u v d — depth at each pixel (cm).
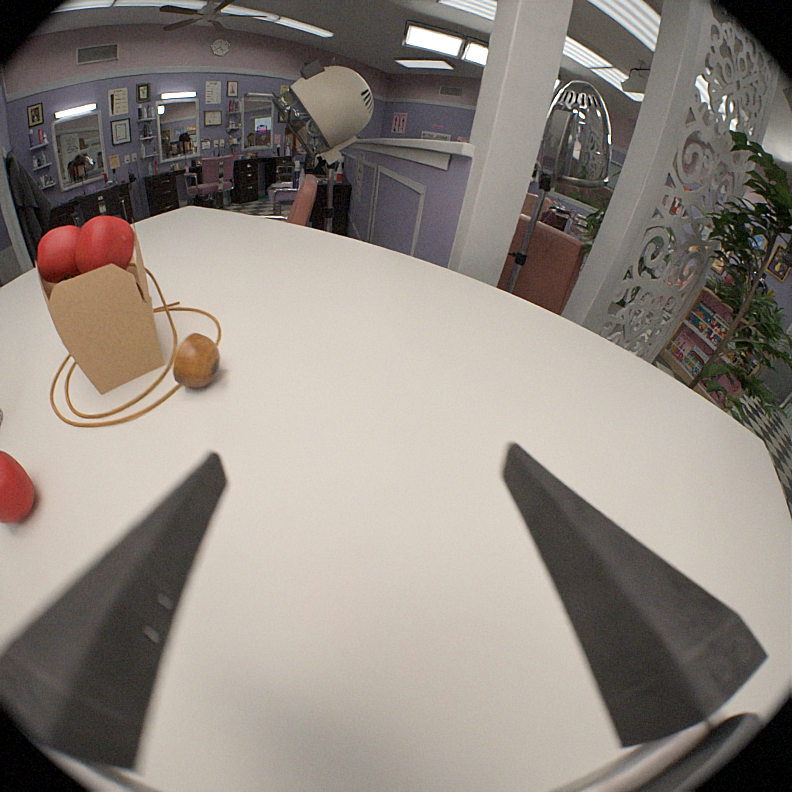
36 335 29.7
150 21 140.3
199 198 387.3
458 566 19.5
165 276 45.5
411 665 14.2
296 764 8.5
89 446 20.5
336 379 31.8
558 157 93.5
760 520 21.8
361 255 58.9
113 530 16.3
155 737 7.2
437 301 47.8
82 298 17.6
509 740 10.3
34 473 16.5
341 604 16.7
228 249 56.2
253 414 26.9
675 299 95.2
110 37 120.1
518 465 9.0
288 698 11.7
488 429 29.5
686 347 224.6
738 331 68.7
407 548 20.2
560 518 6.5
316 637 14.9
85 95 154.2
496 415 31.0
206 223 71.1
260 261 52.2
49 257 15.8
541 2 23.7
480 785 8.0
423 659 14.6
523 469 8.6
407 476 24.6
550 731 10.4
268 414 27.2
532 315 50.1
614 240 69.0
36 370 25.0
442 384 33.4
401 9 213.3
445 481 24.7
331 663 13.8
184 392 27.4
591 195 691.8
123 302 21.1
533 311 51.4
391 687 13.1
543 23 27.2
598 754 8.2
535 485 7.9
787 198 26.5
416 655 14.7
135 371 26.9
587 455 28.4
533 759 9.0
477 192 53.8
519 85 37.5
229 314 38.3
